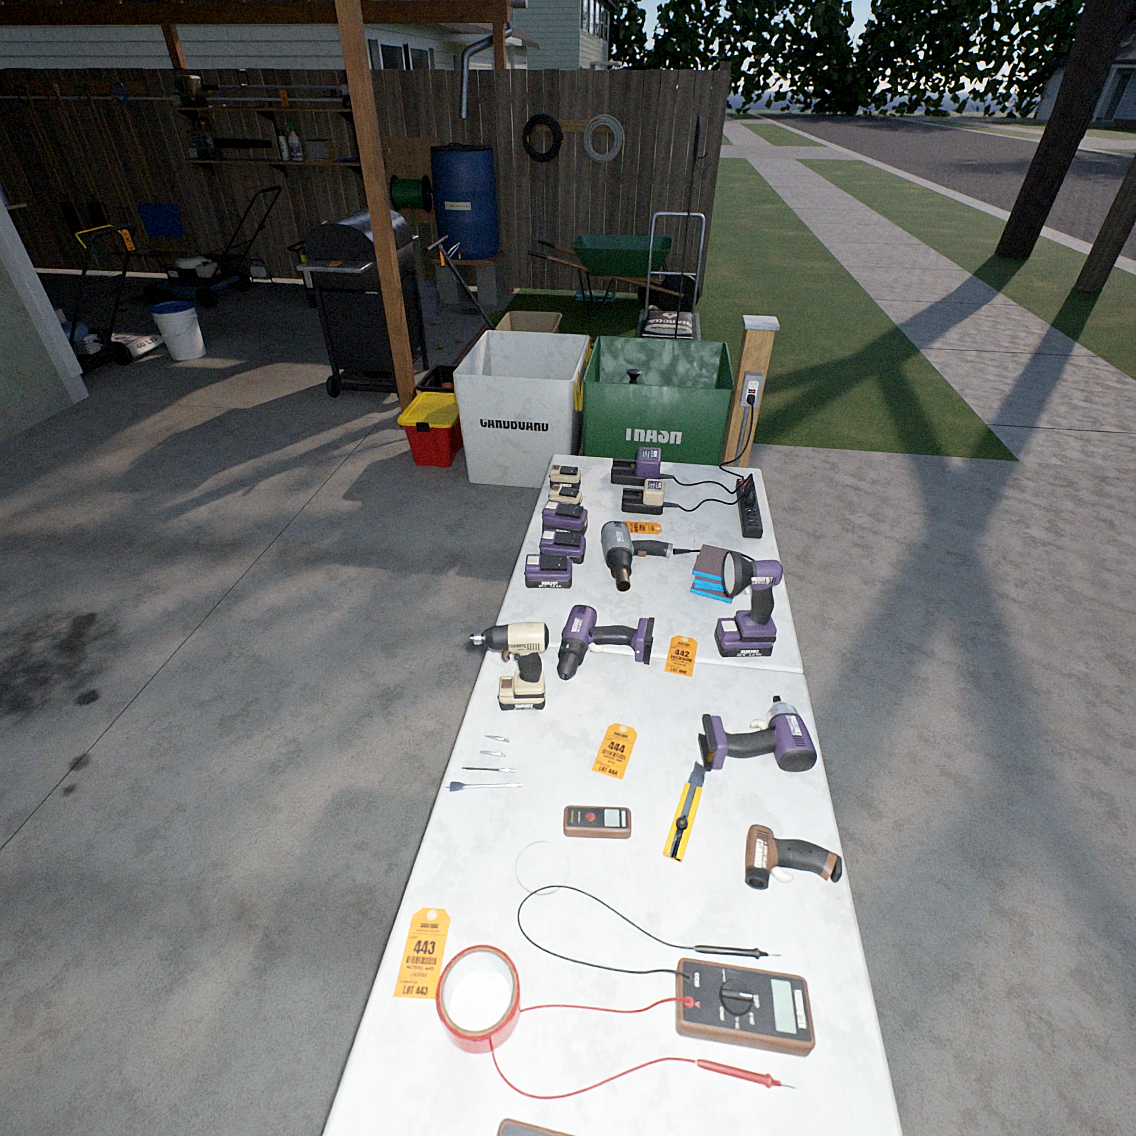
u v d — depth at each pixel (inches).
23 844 71.27
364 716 85.84
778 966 35.62
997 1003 59.29
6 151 255.90
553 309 240.58
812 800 43.89
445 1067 31.91
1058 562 114.17
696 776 44.86
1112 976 61.13
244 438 152.58
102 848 70.93
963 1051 56.34
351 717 85.69
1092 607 104.35
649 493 71.09
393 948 36.28
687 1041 32.81
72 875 68.51
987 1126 52.28
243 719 85.35
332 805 75.26
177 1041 56.70
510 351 144.01
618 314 235.70
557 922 37.44
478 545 117.67
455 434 141.95
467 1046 31.58
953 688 90.23
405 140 233.04
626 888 39.04
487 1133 29.91
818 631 99.52
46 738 82.76
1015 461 144.77
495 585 108.32
